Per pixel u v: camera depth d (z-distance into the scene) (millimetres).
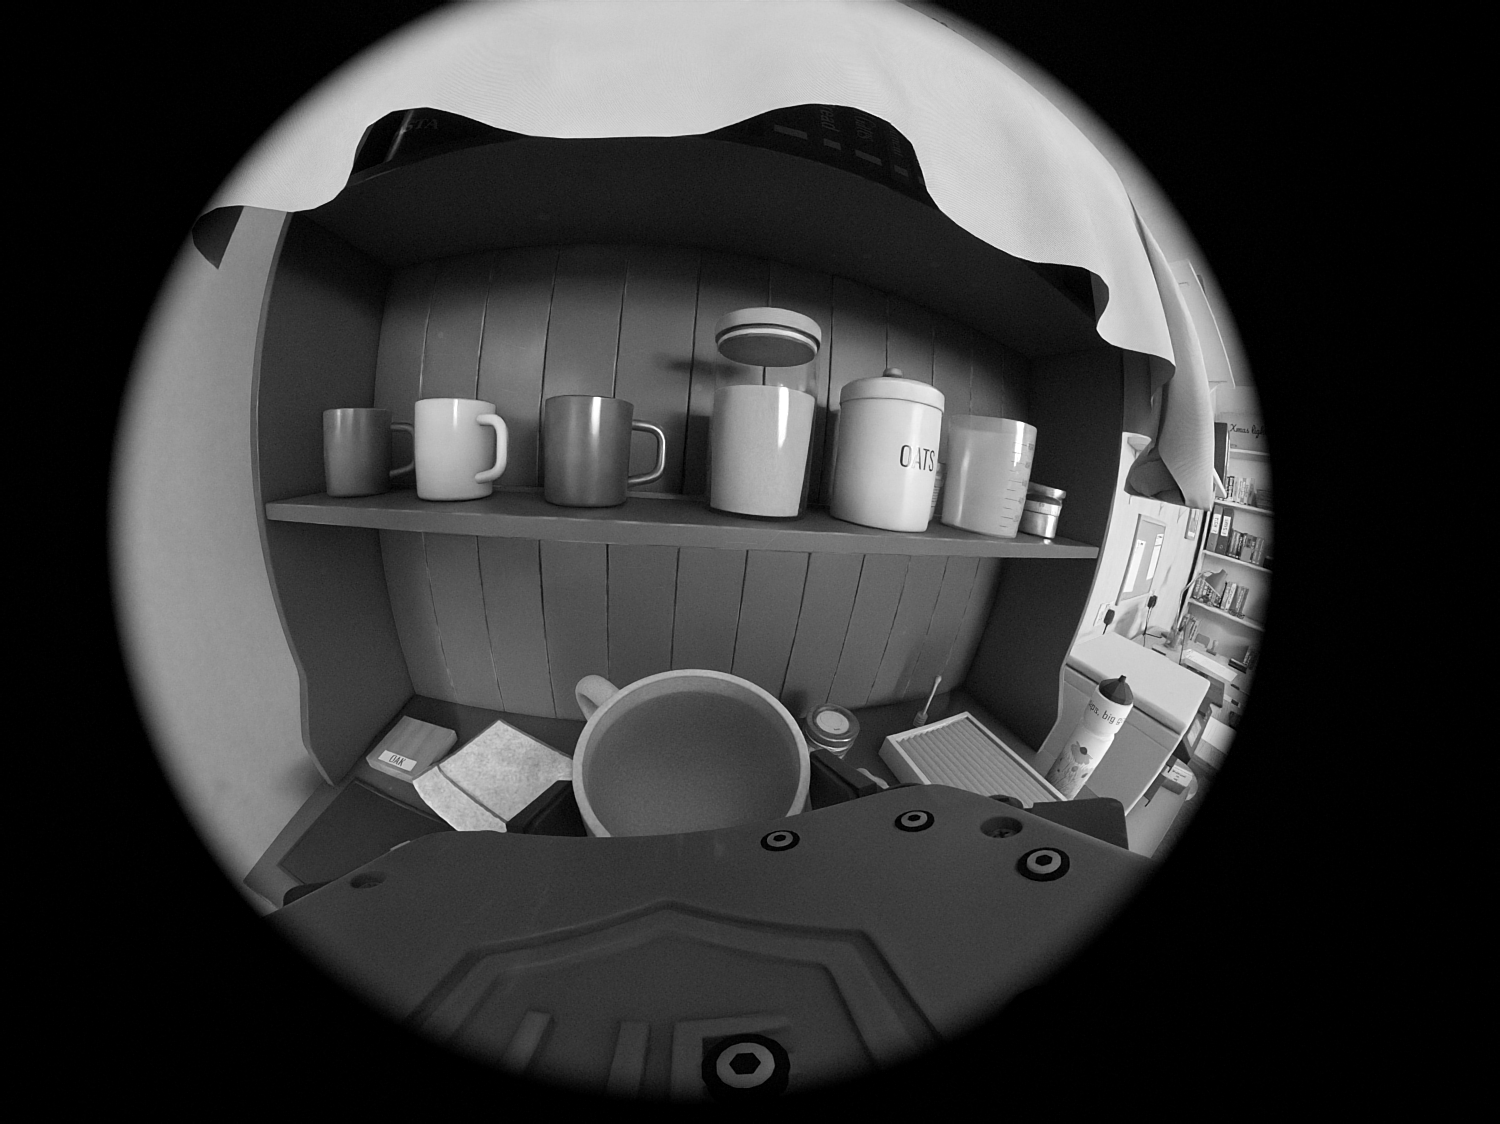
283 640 276
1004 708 437
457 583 411
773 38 84
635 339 367
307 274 176
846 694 514
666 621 449
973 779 304
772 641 472
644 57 104
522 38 73
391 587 402
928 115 123
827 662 492
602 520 232
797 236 293
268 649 246
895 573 469
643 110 121
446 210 220
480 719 435
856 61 79
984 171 137
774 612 461
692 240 326
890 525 276
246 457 217
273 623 262
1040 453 417
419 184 170
